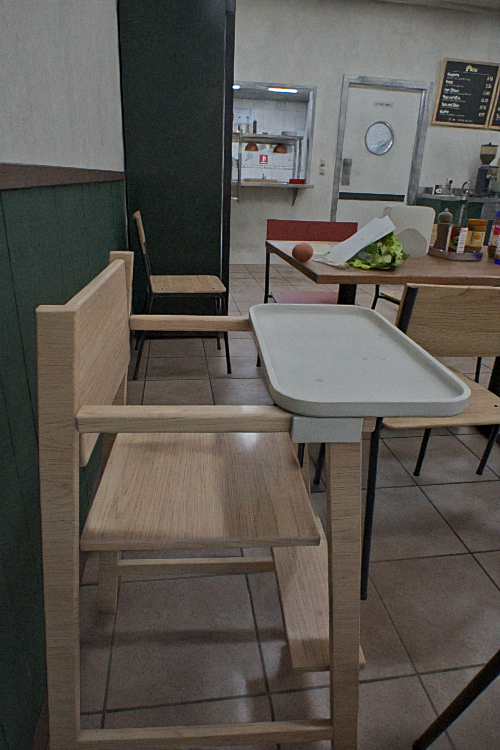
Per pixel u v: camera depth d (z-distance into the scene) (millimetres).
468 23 5175
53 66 1077
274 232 2358
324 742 890
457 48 5261
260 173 11617
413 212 1617
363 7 4980
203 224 2831
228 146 2685
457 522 1502
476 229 1854
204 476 751
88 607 1156
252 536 629
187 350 2895
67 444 526
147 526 639
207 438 860
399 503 1584
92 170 1473
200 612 1157
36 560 854
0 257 710
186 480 739
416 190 5812
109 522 643
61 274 1098
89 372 578
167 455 803
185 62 2492
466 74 5314
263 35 4957
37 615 846
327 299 2303
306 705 955
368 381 610
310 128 5393
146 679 993
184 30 2435
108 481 729
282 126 11272
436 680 1011
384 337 786
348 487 577
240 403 2245
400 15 5056
